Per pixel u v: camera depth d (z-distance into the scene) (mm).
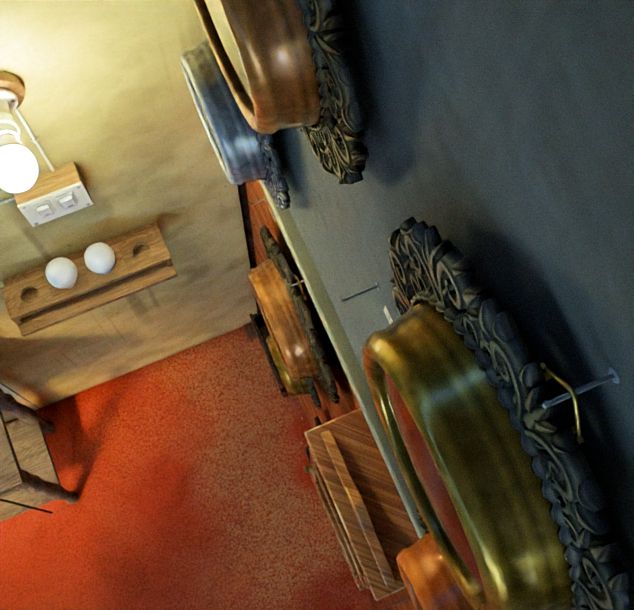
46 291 1832
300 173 1147
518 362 502
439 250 566
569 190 440
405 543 1317
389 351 602
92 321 2330
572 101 403
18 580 2700
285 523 2759
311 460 1556
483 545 543
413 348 594
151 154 1660
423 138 623
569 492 494
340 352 1291
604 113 381
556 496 530
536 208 486
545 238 490
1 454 2037
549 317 529
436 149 606
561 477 501
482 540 542
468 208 589
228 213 2052
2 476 2023
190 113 1583
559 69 403
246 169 1159
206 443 2827
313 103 715
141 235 1870
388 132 701
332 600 2696
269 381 2888
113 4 1237
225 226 2115
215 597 2693
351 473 1346
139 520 2756
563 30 386
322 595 2699
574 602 567
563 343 525
